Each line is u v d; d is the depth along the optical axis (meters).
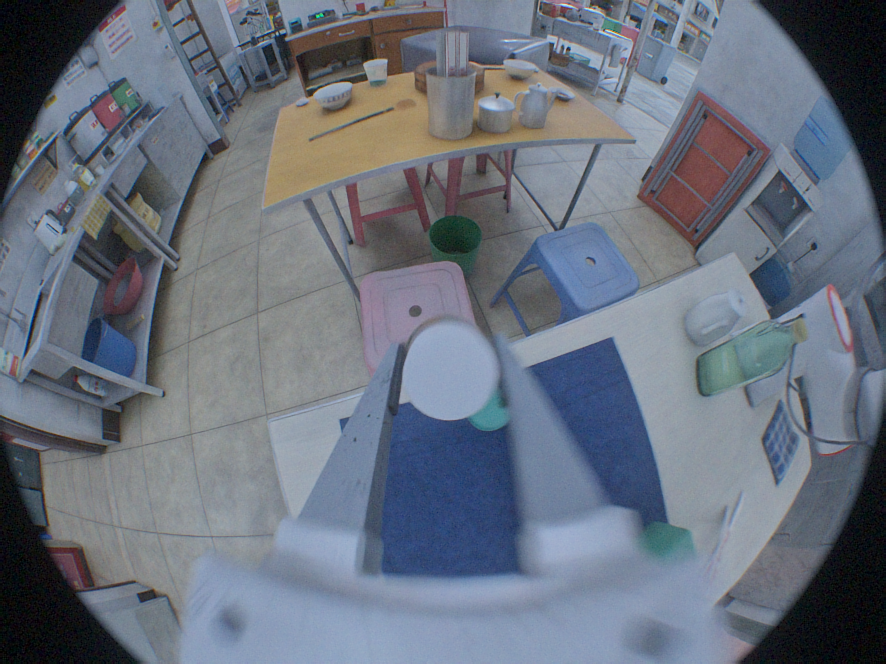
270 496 0.874
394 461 0.300
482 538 0.261
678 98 2.760
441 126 0.517
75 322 0.522
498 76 0.736
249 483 0.890
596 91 2.278
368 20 1.168
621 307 0.375
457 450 0.304
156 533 0.711
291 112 0.678
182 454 0.913
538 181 1.504
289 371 1.084
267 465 0.925
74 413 0.596
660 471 0.277
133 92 0.818
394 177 1.532
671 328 0.358
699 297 0.380
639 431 0.299
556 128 0.577
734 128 0.695
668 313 0.369
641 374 0.333
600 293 0.691
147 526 0.716
